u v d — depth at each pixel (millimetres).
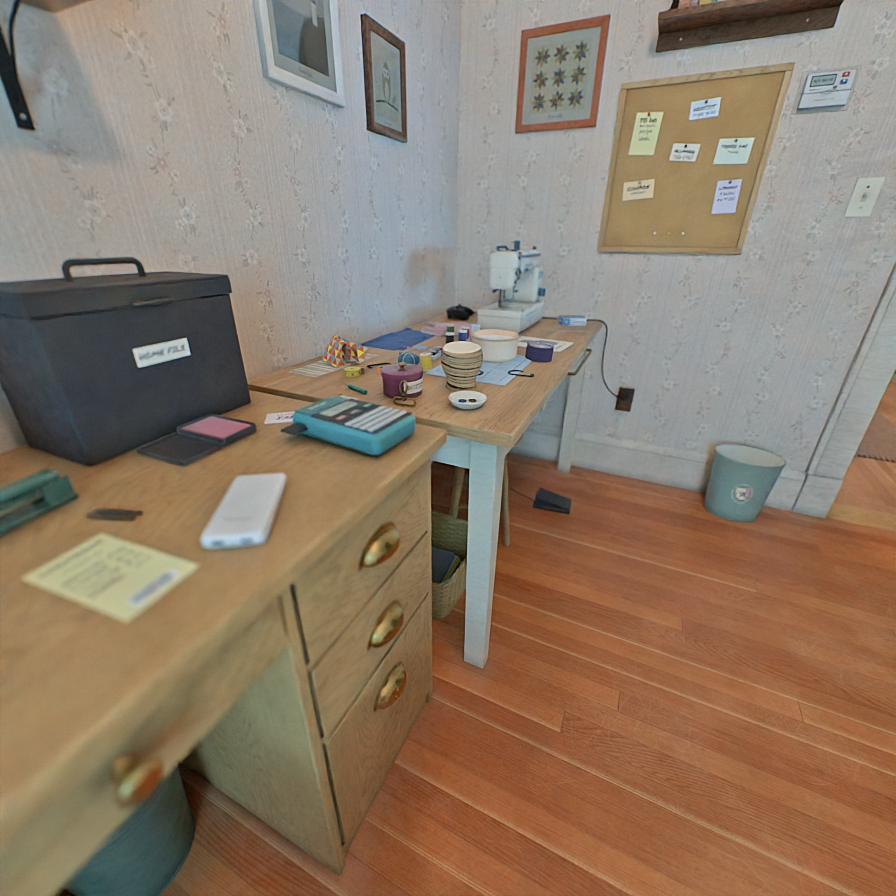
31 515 515
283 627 496
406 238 1651
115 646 361
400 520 719
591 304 1904
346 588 605
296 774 679
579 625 1308
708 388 1837
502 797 905
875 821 873
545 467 2207
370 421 695
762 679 1153
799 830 859
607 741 1007
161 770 344
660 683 1140
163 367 705
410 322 1802
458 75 1764
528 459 2285
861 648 1244
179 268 899
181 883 781
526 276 1729
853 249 1478
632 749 992
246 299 1060
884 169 1375
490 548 981
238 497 538
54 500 538
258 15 935
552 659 1202
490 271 1541
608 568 1536
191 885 778
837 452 1713
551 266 1913
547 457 2272
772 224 1542
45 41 652
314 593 538
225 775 849
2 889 285
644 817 876
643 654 1219
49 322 559
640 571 1523
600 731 1028
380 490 596
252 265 1057
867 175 1396
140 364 671
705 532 1729
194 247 919
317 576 537
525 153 1785
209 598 409
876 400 1597
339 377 1102
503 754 980
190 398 759
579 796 908
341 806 728
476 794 909
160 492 577
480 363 976
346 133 1257
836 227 1475
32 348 565
